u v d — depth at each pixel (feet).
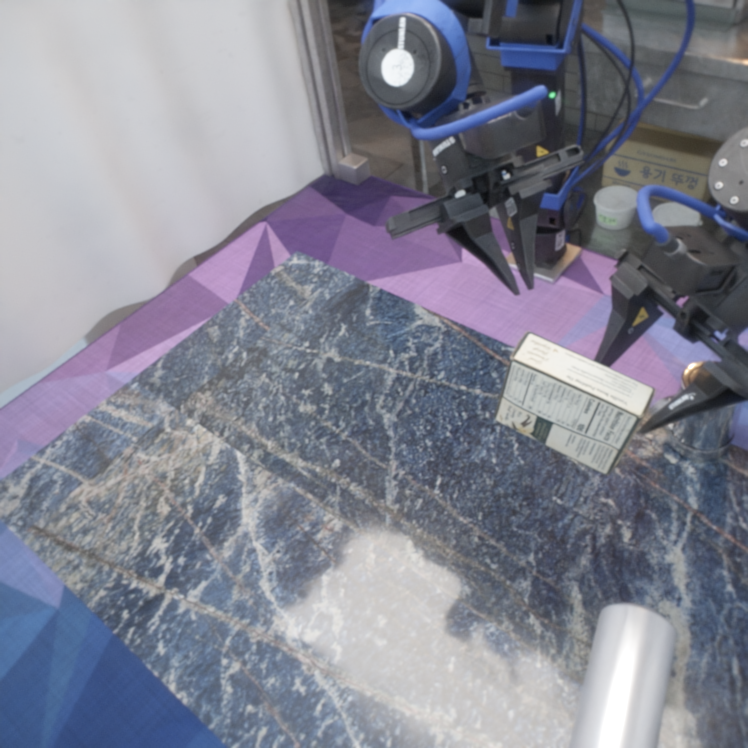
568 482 2.677
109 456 3.051
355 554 2.588
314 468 2.870
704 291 1.575
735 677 2.149
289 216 4.094
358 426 2.987
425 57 1.630
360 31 12.716
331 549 2.614
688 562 2.408
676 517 2.525
